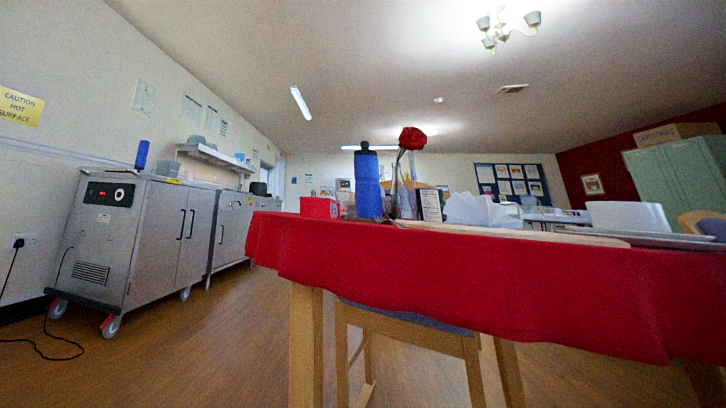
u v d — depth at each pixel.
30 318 1.624
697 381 0.416
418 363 1.467
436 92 3.413
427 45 2.504
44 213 1.763
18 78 1.663
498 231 0.407
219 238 2.552
